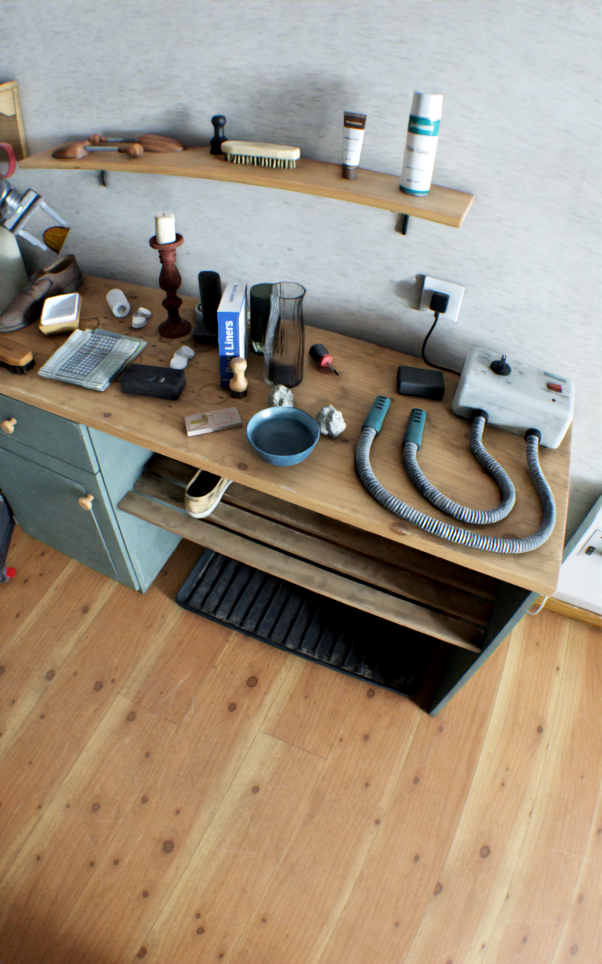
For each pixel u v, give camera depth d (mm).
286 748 1296
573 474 1207
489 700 1386
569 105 671
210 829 1145
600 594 1327
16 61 961
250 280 1221
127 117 1007
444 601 1126
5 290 1439
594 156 714
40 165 990
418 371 1072
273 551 1198
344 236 1045
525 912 985
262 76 847
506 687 1410
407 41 704
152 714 1337
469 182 855
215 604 1564
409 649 1487
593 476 1182
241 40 801
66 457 1148
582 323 946
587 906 973
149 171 918
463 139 801
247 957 932
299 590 1606
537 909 987
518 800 1191
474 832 1141
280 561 1181
